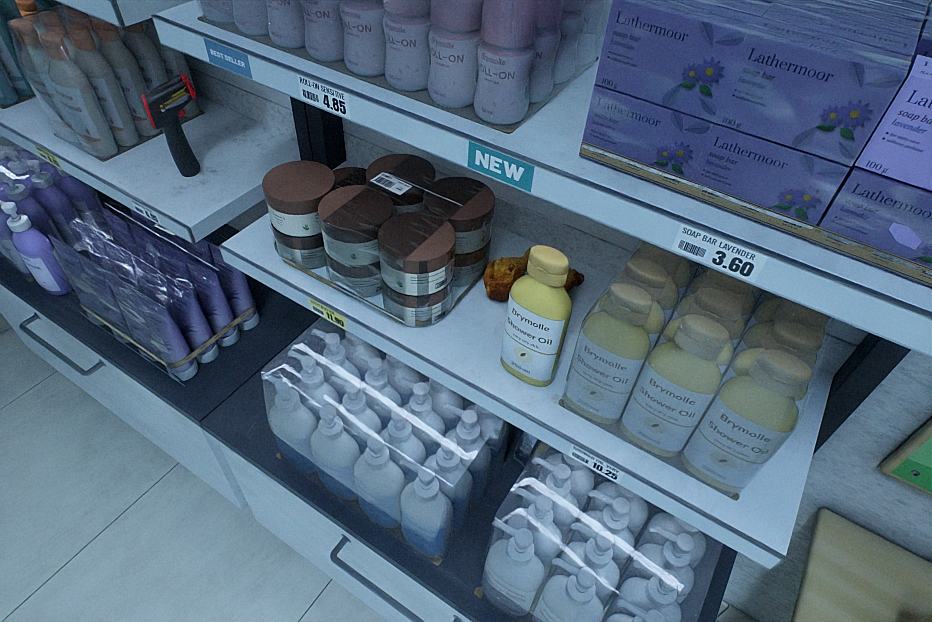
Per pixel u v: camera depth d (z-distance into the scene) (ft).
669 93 1.327
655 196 1.455
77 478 4.706
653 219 1.436
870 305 1.270
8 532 4.392
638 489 2.088
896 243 1.252
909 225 1.218
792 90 1.188
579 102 1.766
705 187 1.411
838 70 1.125
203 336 3.483
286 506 3.490
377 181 2.518
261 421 3.375
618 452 2.120
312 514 3.272
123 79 3.101
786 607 3.730
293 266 2.661
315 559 3.933
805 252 1.336
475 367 2.350
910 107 1.104
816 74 1.149
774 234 1.375
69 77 2.874
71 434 4.967
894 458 2.558
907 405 2.440
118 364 3.599
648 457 2.112
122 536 4.414
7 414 5.066
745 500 2.017
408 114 1.669
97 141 3.109
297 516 3.489
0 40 3.334
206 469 4.120
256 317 3.829
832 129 1.190
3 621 3.990
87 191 4.089
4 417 5.045
